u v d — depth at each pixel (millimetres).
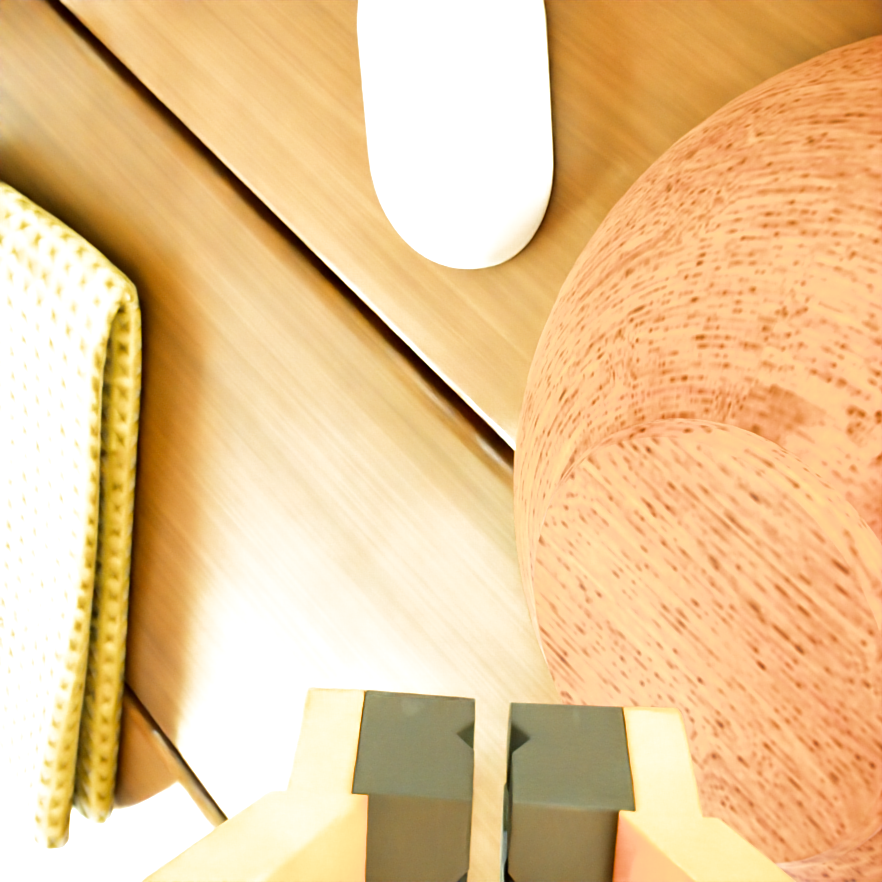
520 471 207
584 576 183
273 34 286
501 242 247
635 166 233
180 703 370
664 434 169
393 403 287
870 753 159
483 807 297
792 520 159
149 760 387
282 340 306
